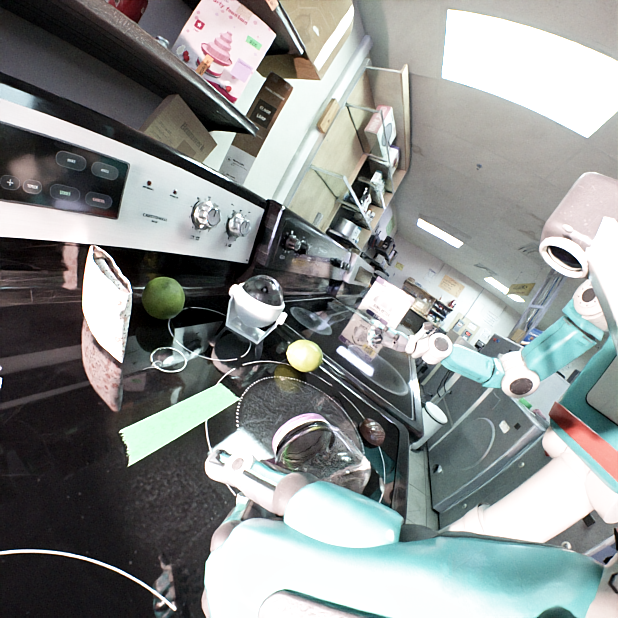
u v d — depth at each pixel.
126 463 0.141
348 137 1.564
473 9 0.514
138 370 0.229
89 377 0.182
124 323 0.201
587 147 0.725
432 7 0.618
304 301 0.865
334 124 1.342
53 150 0.148
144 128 0.449
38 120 0.121
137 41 0.252
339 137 1.482
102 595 0.060
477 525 0.220
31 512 0.071
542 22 0.371
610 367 0.156
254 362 0.370
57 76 0.324
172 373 0.256
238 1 0.373
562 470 0.168
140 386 0.214
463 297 6.278
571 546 0.342
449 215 3.270
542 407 1.276
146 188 0.269
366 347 0.745
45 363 0.159
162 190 0.292
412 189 3.254
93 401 0.166
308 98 1.135
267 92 0.712
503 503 0.219
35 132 0.124
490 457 1.037
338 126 1.387
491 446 1.094
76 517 0.087
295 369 0.414
